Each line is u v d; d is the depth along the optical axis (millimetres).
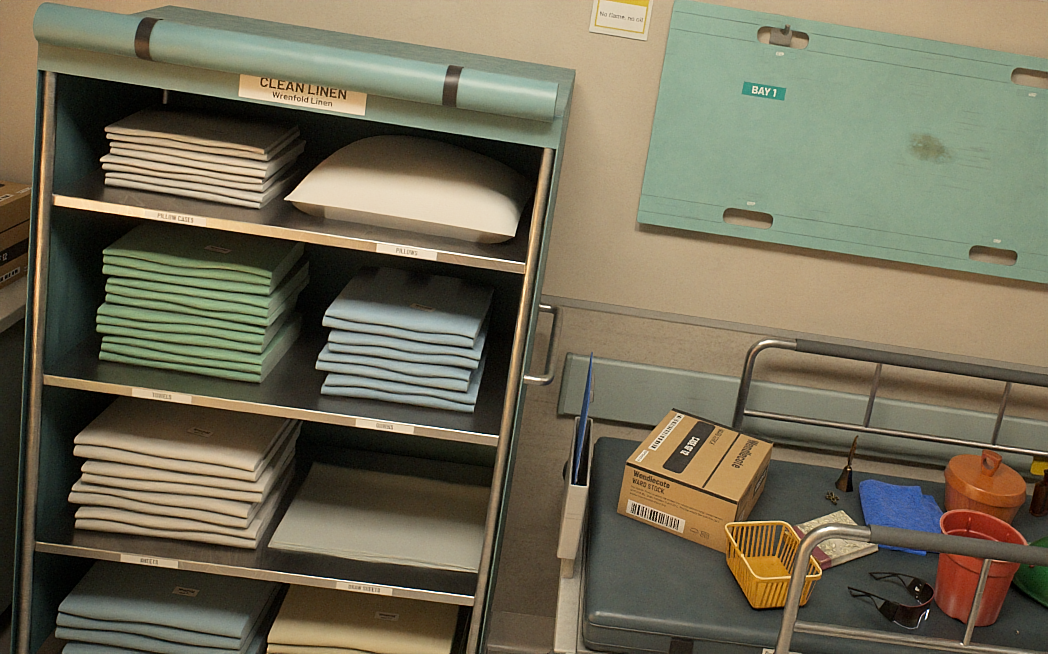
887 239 2482
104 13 1768
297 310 2401
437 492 2392
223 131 2031
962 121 2431
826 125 2423
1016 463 2636
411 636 2184
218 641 2134
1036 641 1949
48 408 2045
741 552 2031
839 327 2571
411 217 1976
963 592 1949
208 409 2229
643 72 2422
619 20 2389
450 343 2042
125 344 2032
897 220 2474
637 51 2411
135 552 2043
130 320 2017
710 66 2387
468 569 2153
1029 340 2592
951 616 1972
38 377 1939
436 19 2383
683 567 1992
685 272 2530
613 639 1835
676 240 2512
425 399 2057
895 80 2407
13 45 2370
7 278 2320
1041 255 2502
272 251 2106
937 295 2560
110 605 2130
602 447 2380
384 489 2374
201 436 2124
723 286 2540
